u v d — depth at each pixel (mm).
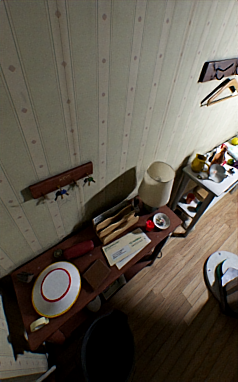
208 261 1724
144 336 1327
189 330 1377
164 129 1033
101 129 727
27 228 789
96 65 559
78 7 445
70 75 527
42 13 409
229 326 1418
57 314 771
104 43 536
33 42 429
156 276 1626
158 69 734
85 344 1109
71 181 769
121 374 1105
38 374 906
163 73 765
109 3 483
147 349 1279
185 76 872
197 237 1943
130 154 962
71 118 612
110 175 957
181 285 1594
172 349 1292
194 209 1817
